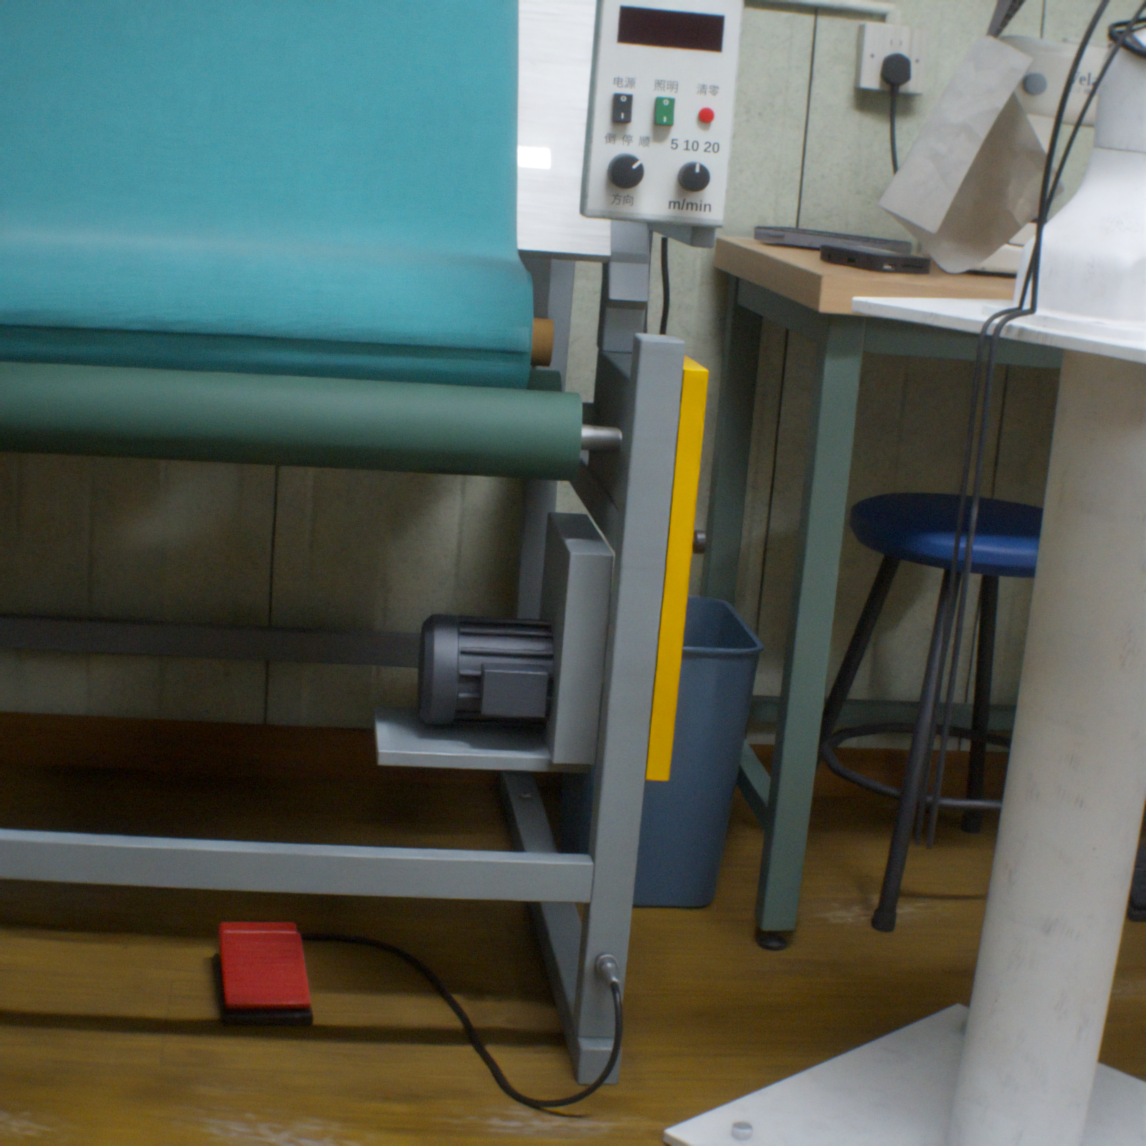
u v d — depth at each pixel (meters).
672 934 2.210
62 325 1.699
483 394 1.737
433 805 2.561
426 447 1.721
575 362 2.540
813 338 2.090
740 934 2.223
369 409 1.711
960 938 2.253
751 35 2.462
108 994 1.934
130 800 2.479
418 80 1.901
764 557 2.635
